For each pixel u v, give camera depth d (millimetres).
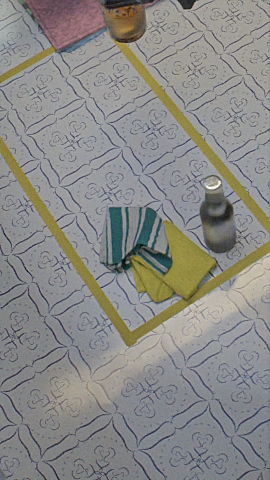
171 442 1250
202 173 1532
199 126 1591
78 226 1470
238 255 1437
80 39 1701
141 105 1619
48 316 1372
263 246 1446
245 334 1354
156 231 1410
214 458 1235
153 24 1736
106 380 1308
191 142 1570
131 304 1385
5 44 1710
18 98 1631
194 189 1513
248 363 1326
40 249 1444
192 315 1374
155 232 1407
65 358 1329
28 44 1710
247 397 1293
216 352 1337
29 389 1297
